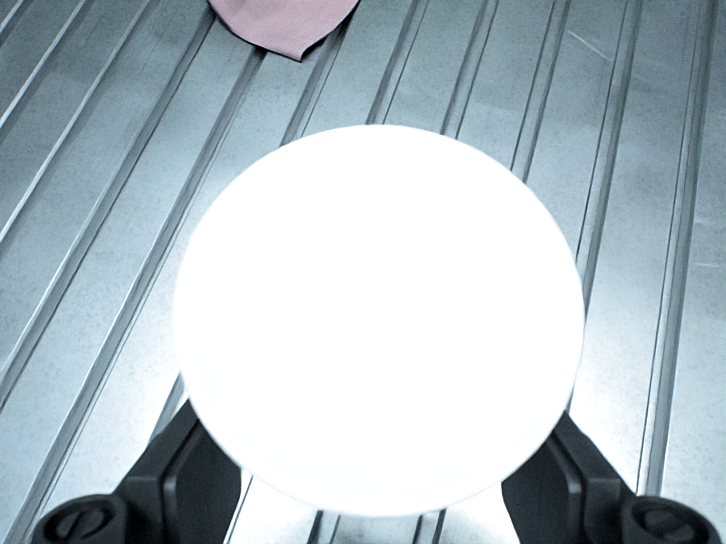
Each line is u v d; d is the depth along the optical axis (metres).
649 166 0.280
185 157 0.298
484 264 0.078
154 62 0.325
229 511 0.111
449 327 0.074
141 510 0.079
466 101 0.303
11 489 0.237
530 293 0.076
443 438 0.068
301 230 0.080
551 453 0.086
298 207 0.082
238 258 0.079
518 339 0.073
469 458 0.067
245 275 0.078
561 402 0.069
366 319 0.075
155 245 0.280
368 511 0.064
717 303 0.251
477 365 0.072
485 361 0.072
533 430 0.068
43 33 0.339
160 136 0.304
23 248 0.282
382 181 0.084
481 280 0.077
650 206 0.272
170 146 0.301
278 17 0.329
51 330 0.264
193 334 0.074
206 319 0.075
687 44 0.308
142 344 0.259
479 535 0.221
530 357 0.072
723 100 0.293
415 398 0.070
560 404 0.069
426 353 0.073
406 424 0.069
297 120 0.311
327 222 0.081
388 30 0.324
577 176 0.280
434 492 0.065
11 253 0.281
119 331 0.268
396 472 0.066
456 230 0.080
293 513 0.227
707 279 0.256
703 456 0.227
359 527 0.224
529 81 0.305
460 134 0.294
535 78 0.307
